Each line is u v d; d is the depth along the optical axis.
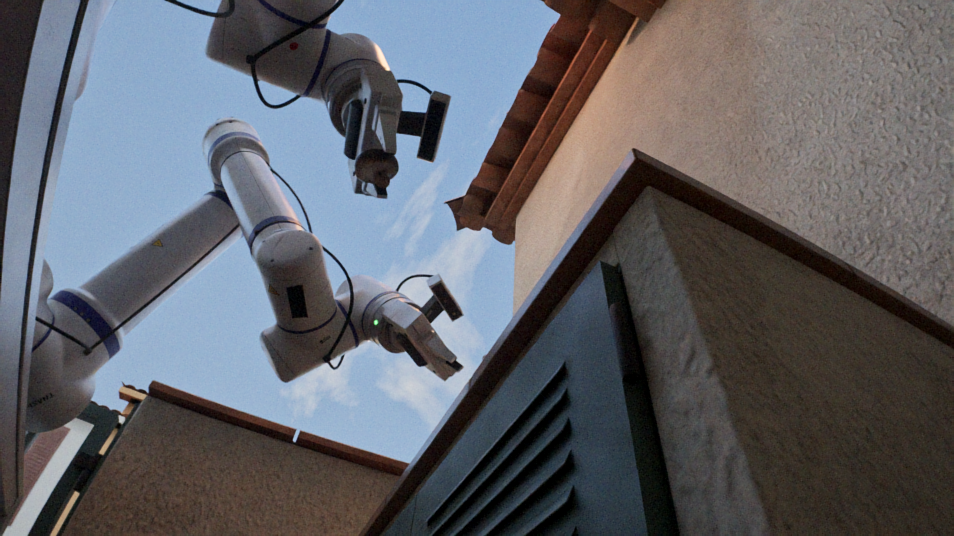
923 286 0.595
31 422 0.775
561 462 0.310
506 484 0.366
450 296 0.871
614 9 2.019
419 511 0.569
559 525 0.290
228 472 0.962
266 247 0.757
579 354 0.351
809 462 0.221
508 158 2.806
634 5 1.909
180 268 1.025
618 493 0.252
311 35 0.632
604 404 0.297
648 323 0.312
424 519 0.539
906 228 0.646
